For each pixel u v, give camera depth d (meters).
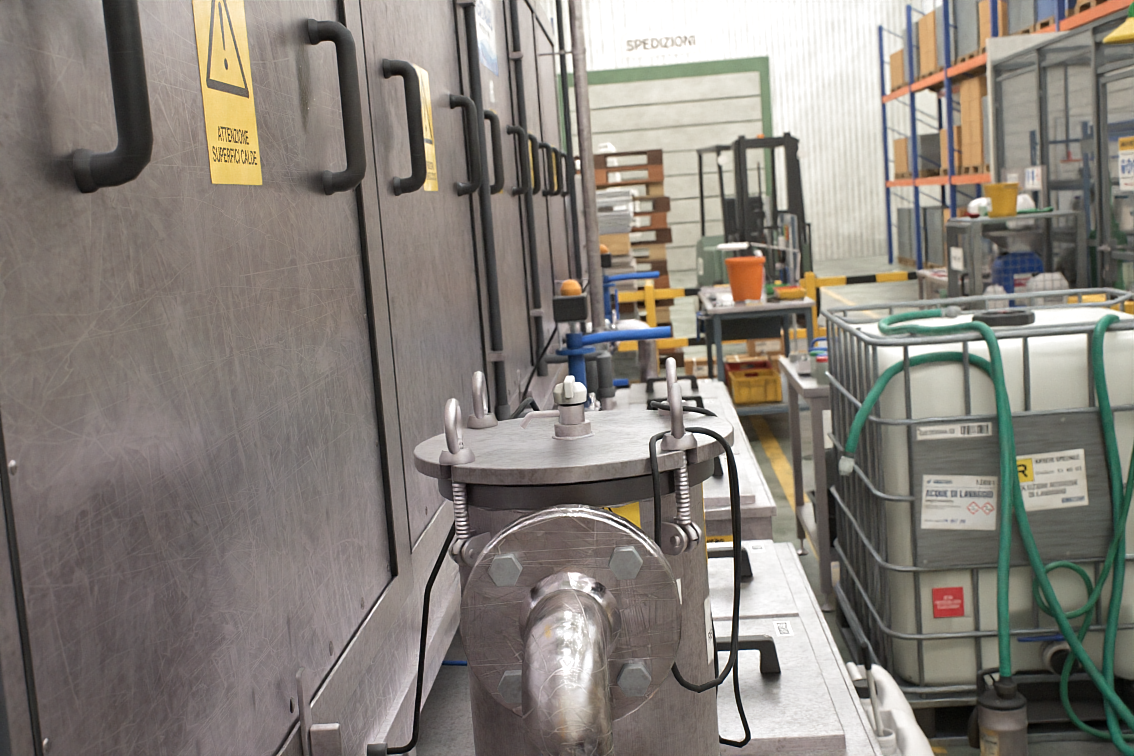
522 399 3.255
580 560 1.030
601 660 0.948
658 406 1.305
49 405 0.771
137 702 0.868
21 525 0.728
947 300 4.967
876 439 3.960
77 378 0.810
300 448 1.299
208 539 1.021
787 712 1.908
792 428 6.066
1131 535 3.887
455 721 2.029
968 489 3.861
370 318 1.647
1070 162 9.115
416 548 1.828
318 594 1.329
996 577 3.924
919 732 3.182
